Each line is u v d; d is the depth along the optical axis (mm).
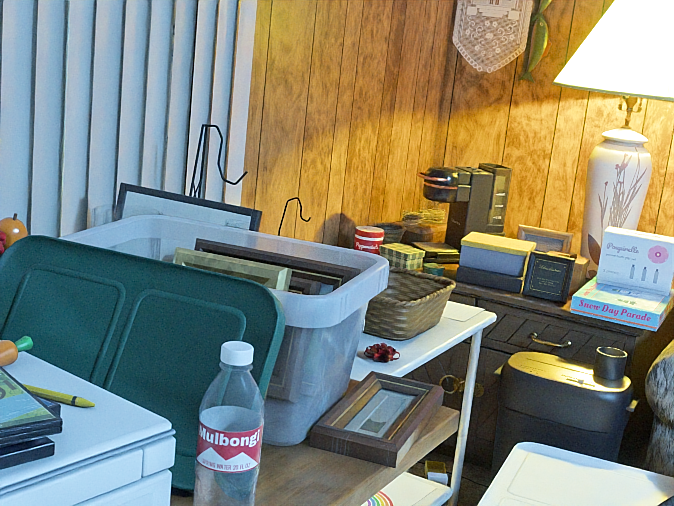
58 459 836
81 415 922
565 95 3349
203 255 1376
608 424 2381
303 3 2654
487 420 2854
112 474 882
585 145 3342
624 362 2452
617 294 2682
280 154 2710
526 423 2463
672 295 2736
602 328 2642
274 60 2590
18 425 791
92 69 1890
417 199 3578
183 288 1171
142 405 1135
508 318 2772
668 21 2774
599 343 2654
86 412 930
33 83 1767
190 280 1172
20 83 1743
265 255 1407
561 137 3379
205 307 1154
